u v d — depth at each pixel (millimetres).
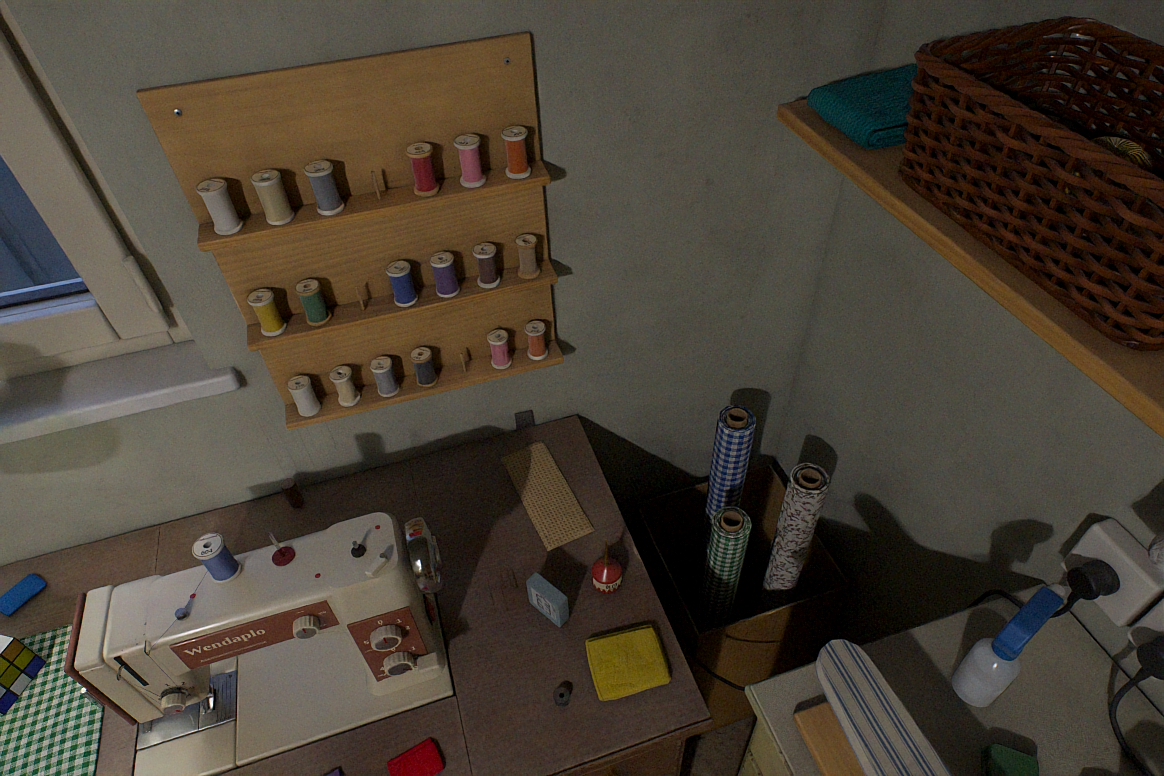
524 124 876
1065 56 685
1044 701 805
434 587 836
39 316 922
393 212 853
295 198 851
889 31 935
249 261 886
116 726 924
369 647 859
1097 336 542
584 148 936
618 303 1133
